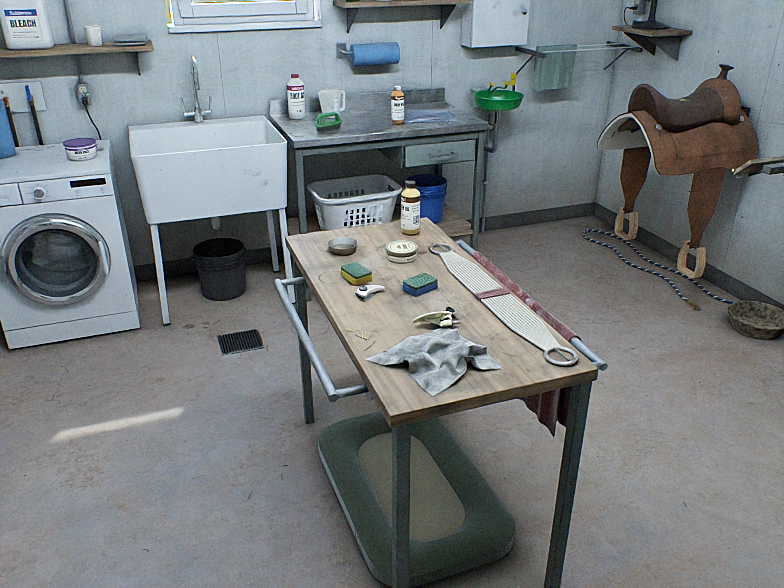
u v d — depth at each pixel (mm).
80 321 3385
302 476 2561
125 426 2824
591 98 4549
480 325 1920
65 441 2740
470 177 4487
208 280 3742
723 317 3631
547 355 1763
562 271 4132
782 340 3423
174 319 3616
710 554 2236
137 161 3136
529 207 4749
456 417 2875
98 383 3096
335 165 4132
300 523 2355
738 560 2214
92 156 3262
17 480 2543
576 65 4406
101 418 2871
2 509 2414
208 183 3296
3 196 3021
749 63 3512
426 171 4359
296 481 2537
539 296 3845
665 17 4006
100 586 2127
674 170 3349
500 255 4341
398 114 3631
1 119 3211
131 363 3242
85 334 3421
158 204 3262
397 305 2025
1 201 3003
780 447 2705
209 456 2660
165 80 3608
